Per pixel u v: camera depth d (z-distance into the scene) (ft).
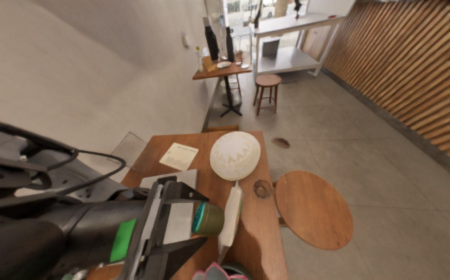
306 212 1.440
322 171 3.021
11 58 0.844
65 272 0.312
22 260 0.210
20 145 0.581
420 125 2.925
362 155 3.130
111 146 1.446
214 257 0.807
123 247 0.363
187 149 1.515
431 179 2.549
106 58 1.432
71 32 1.147
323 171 3.017
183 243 0.499
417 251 1.939
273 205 0.955
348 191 2.645
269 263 0.748
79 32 1.204
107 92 1.428
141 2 1.973
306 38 7.932
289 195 1.591
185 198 0.536
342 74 5.168
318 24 4.533
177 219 0.961
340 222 1.331
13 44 0.854
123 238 0.367
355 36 4.531
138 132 1.817
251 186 1.082
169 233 0.905
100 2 1.395
